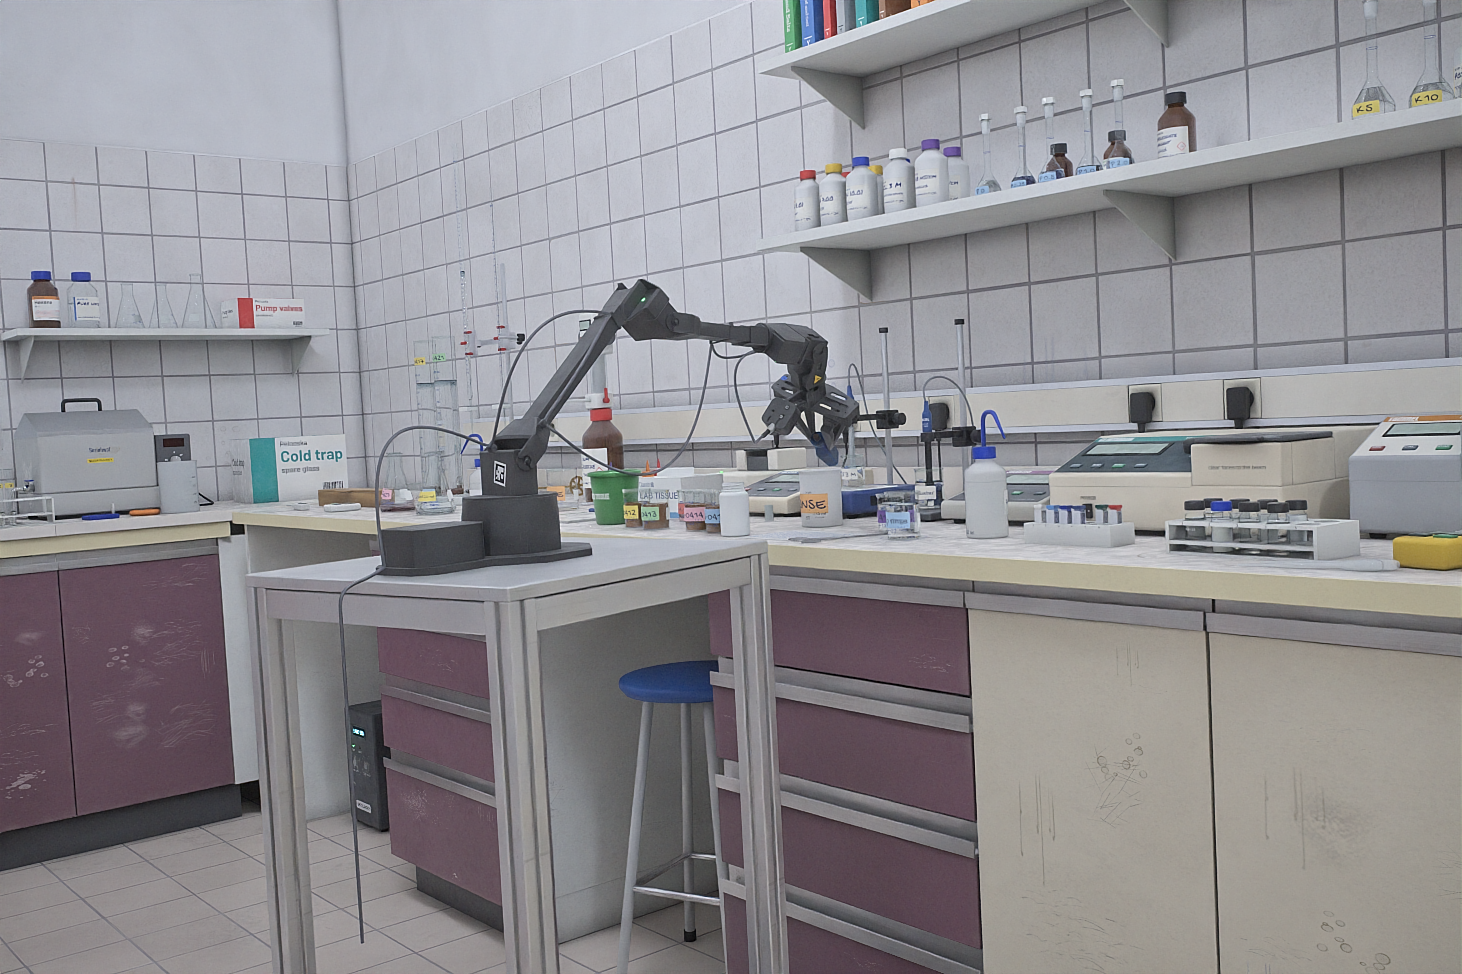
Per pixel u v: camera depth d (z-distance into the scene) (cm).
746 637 181.7
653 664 302.9
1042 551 175.6
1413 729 136.6
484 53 402.6
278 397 462.1
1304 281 215.9
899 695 193.0
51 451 379.1
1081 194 223.6
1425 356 202.5
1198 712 155.0
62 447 380.9
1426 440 167.5
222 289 449.8
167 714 379.3
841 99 281.7
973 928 183.4
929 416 235.0
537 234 386.1
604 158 358.6
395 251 453.5
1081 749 167.8
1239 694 150.9
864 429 286.3
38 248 414.1
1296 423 213.9
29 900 333.1
